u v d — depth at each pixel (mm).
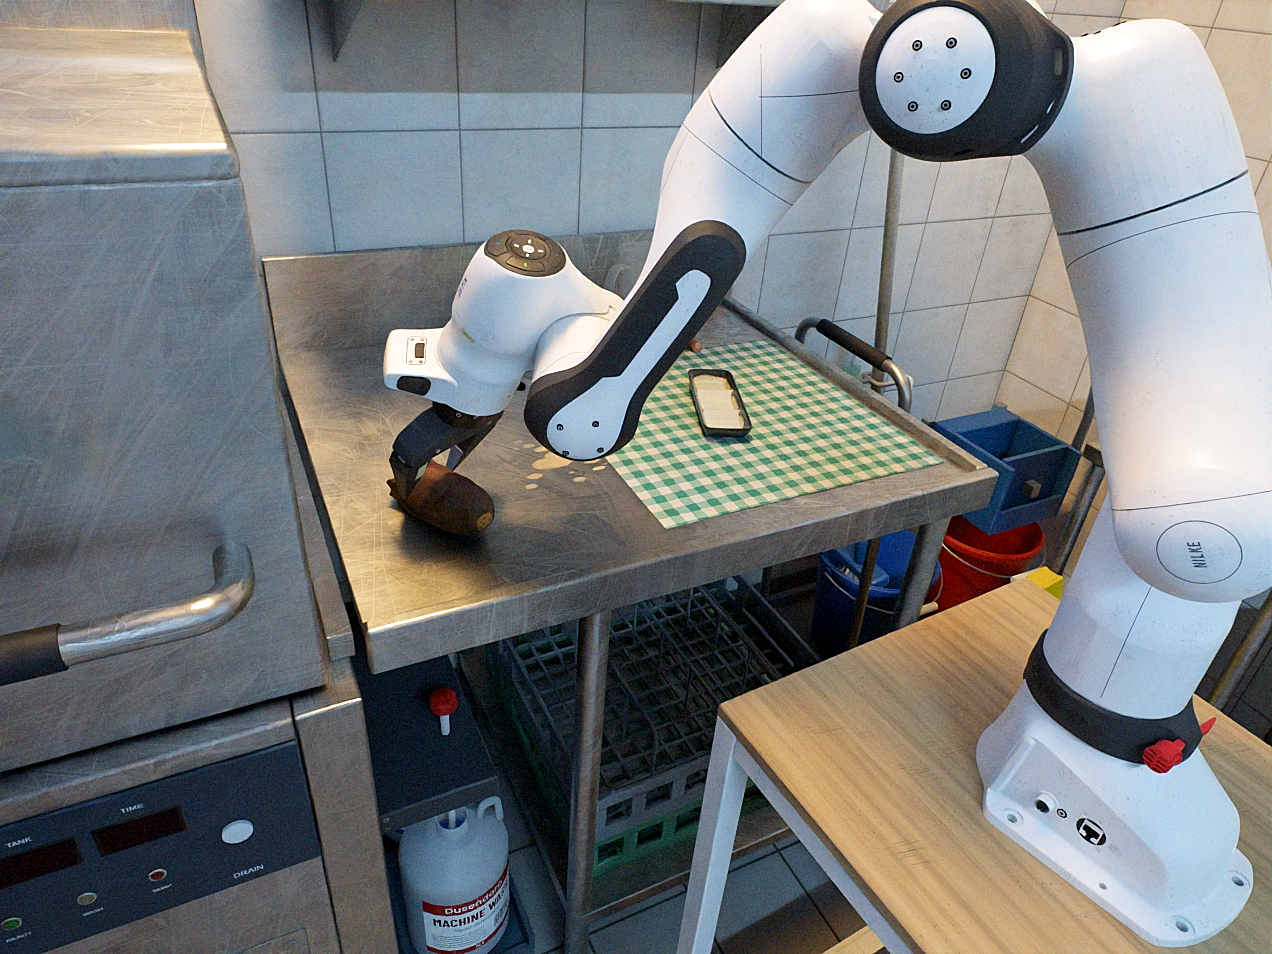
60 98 611
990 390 2178
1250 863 707
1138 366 540
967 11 477
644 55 1341
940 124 503
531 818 1415
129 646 582
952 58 481
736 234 641
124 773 697
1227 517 489
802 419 1238
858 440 1196
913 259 1824
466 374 790
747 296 1674
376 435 1116
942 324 1970
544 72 1286
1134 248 521
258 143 1164
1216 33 1587
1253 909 672
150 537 631
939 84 489
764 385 1328
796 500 1053
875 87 514
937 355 2017
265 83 1132
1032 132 529
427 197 1302
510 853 1574
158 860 754
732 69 613
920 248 1817
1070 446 1860
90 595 633
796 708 819
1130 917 649
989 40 476
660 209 662
